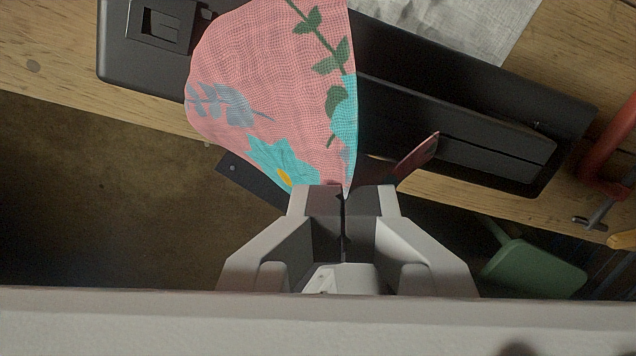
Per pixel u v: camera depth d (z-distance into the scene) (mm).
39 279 1381
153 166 1221
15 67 307
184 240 1388
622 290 1963
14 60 304
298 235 85
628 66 390
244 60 105
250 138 126
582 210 488
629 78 398
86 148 1159
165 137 1178
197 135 359
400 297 56
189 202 1310
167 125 350
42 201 1226
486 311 53
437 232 1557
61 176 1193
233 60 106
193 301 57
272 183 1306
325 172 111
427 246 75
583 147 436
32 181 1187
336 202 92
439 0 328
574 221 475
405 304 55
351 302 55
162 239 1372
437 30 341
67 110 1093
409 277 68
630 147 446
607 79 394
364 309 54
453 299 55
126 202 1273
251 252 76
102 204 1264
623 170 463
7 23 291
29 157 1147
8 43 297
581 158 443
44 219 1260
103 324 53
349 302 55
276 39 101
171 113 345
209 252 1434
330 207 90
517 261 1062
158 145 1188
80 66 313
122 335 51
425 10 331
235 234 1409
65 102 326
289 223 85
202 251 1426
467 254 1651
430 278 67
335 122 99
